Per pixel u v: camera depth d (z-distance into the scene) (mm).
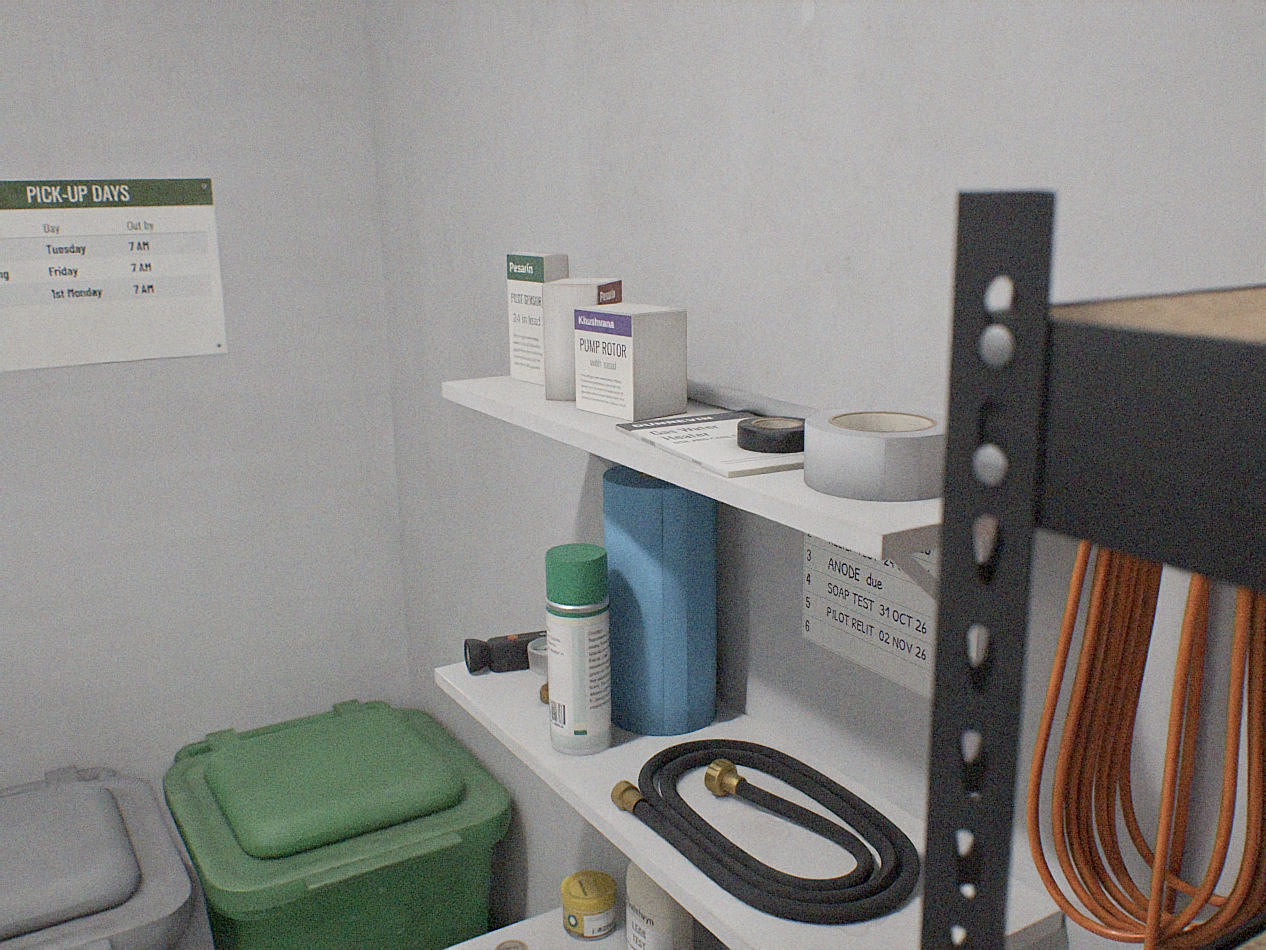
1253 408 301
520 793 1945
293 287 2097
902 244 1032
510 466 1805
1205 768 843
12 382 1892
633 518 1237
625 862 1651
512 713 1350
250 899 1671
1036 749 825
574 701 1231
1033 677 970
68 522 1977
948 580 399
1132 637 815
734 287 1252
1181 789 844
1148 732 881
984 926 406
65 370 1930
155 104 1922
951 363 385
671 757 1222
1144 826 895
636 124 1373
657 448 1041
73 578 1998
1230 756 748
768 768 1196
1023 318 357
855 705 1172
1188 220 799
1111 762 851
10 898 1573
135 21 1884
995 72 921
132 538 2036
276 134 2031
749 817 1121
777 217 1175
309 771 1905
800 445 990
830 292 1122
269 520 2156
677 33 1279
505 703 1376
